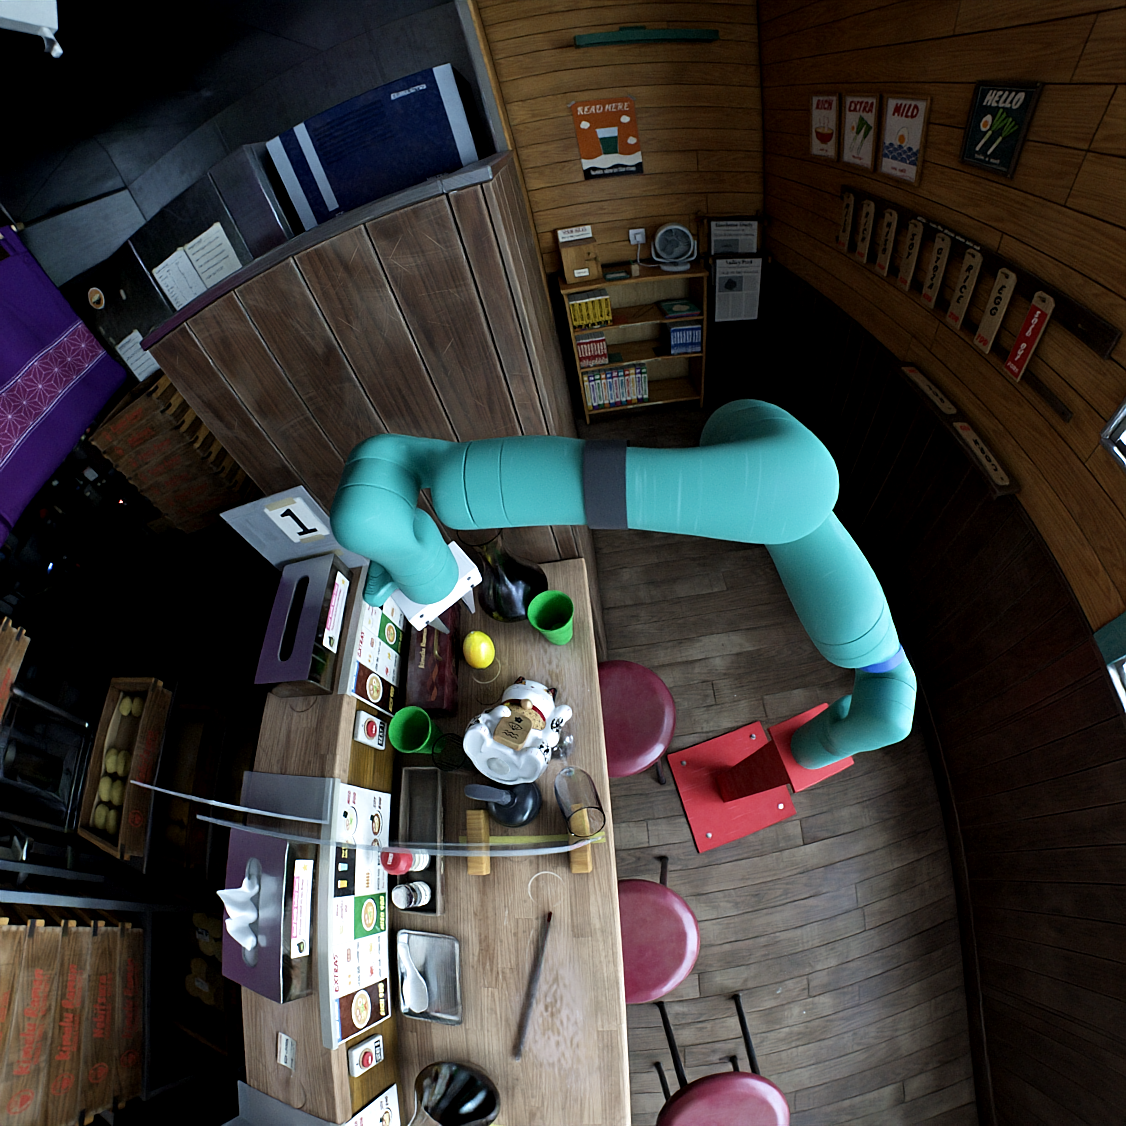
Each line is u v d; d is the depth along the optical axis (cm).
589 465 27.4
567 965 51.2
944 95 39.1
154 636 245.0
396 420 62.0
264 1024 33.4
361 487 30.5
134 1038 42.3
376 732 68.0
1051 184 29.6
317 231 36.2
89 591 318.2
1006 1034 40.2
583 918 55.5
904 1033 63.3
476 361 54.8
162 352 43.8
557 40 94.9
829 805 122.8
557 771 70.3
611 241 186.0
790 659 156.8
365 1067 33.7
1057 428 54.3
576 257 178.2
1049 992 34.7
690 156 143.2
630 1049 88.4
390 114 85.8
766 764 83.3
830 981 86.0
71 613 308.8
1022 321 54.6
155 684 102.3
